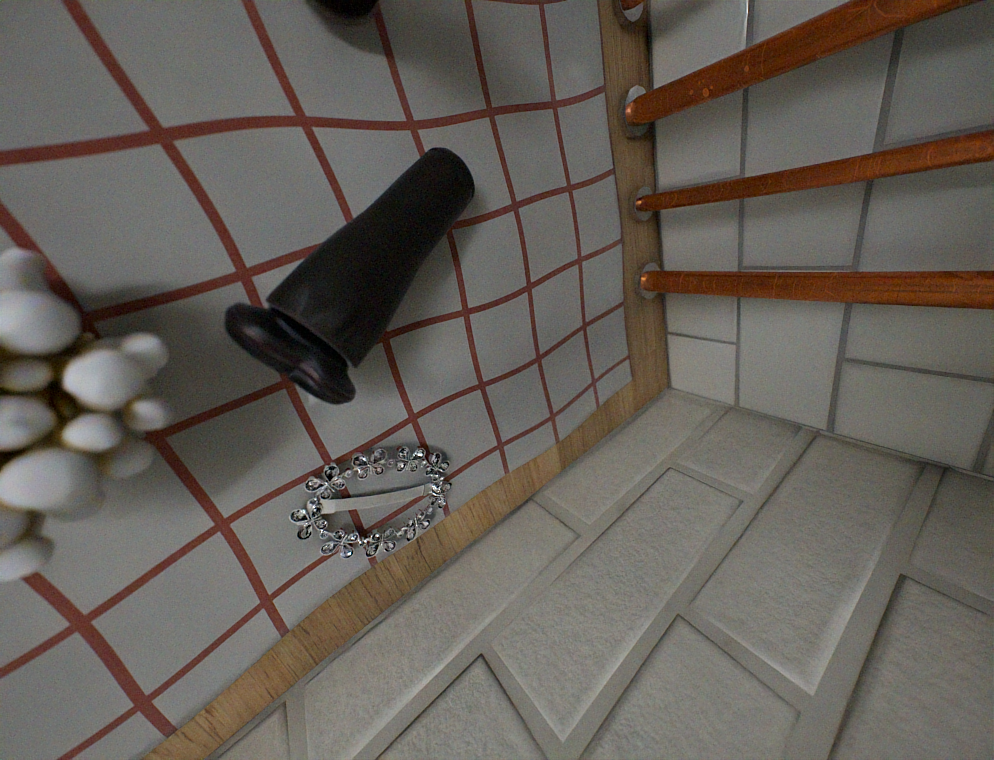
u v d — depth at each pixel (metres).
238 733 0.244
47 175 0.149
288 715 0.245
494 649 0.248
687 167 0.336
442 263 0.251
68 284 0.157
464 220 0.254
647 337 0.410
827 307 0.298
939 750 0.171
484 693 0.225
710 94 0.270
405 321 0.244
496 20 0.239
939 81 0.219
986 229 0.227
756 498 0.303
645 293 0.379
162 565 0.195
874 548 0.249
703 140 0.318
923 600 0.220
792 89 0.264
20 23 0.139
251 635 0.227
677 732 0.194
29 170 0.147
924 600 0.220
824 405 0.330
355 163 0.208
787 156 0.280
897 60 0.228
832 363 0.312
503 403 0.307
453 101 0.233
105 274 0.162
